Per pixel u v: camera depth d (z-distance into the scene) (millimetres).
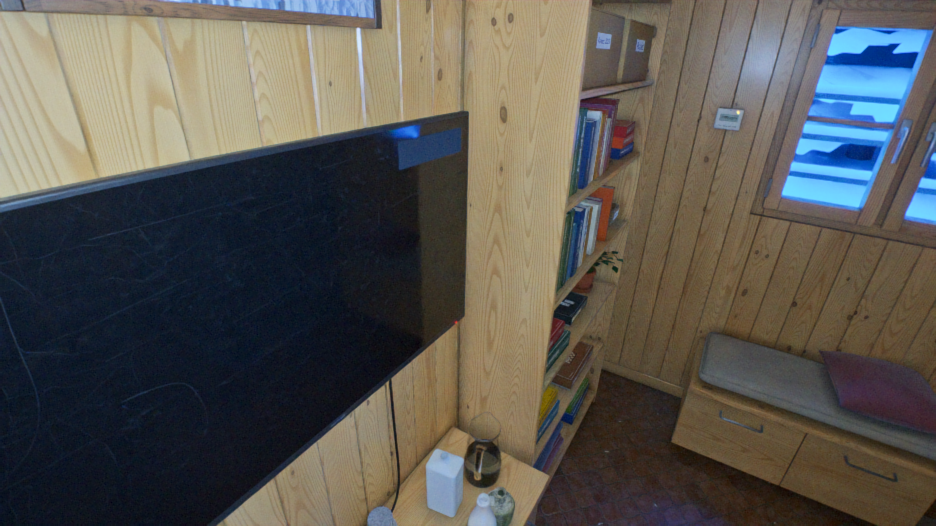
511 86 1021
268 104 661
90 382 479
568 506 1804
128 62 495
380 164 798
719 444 1923
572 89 949
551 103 985
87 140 484
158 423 559
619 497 1845
